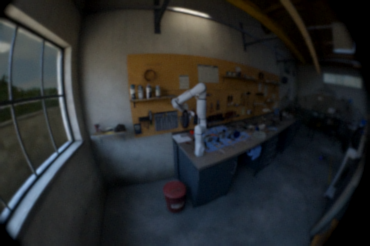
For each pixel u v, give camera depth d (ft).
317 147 5.232
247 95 6.896
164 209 4.277
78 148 3.392
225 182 4.132
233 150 3.878
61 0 1.255
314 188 2.328
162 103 5.230
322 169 2.936
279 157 6.333
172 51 4.888
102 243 2.162
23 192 0.698
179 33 4.740
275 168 5.411
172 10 4.217
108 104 4.591
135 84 4.664
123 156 5.340
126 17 3.787
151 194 5.214
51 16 1.232
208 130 5.998
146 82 4.789
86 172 3.667
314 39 3.938
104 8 3.164
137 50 4.414
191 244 2.501
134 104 4.841
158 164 6.061
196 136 3.725
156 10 4.056
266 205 3.247
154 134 5.458
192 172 3.915
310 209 1.539
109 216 3.567
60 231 0.996
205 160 3.525
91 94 4.235
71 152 2.907
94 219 2.776
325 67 5.561
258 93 7.294
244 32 5.715
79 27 3.124
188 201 4.669
